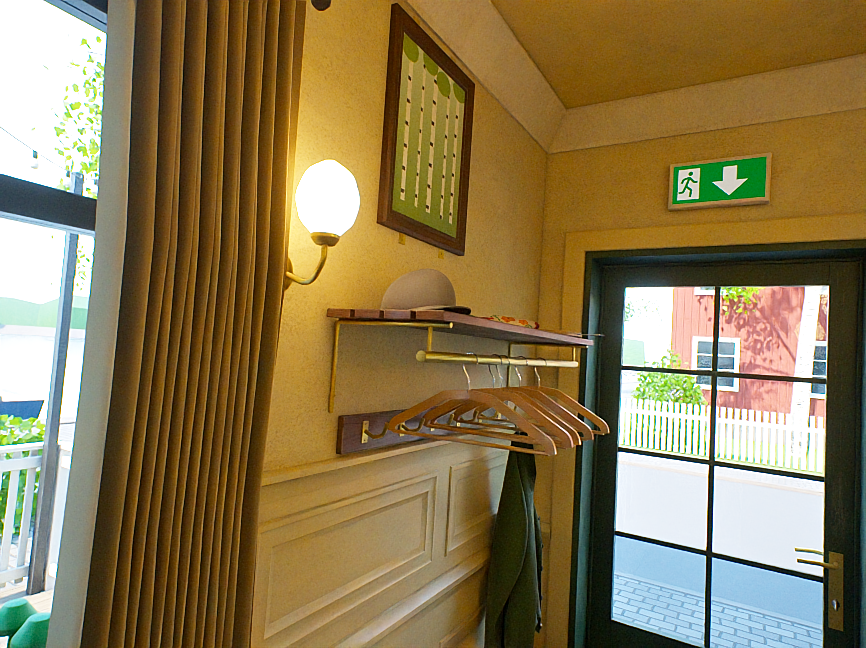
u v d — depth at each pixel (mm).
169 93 788
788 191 2031
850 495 2038
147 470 771
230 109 881
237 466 897
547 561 2367
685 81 2087
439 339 1715
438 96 1646
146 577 775
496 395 1430
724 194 2094
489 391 1443
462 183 1786
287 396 1164
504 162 2106
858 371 2027
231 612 893
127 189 730
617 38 1840
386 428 1326
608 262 2457
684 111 2176
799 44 1824
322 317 1250
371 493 1409
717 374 2291
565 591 2315
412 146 1532
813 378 2127
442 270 1718
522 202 2277
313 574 1250
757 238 2058
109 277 720
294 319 1175
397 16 1436
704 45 1853
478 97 1899
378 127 1413
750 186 2053
